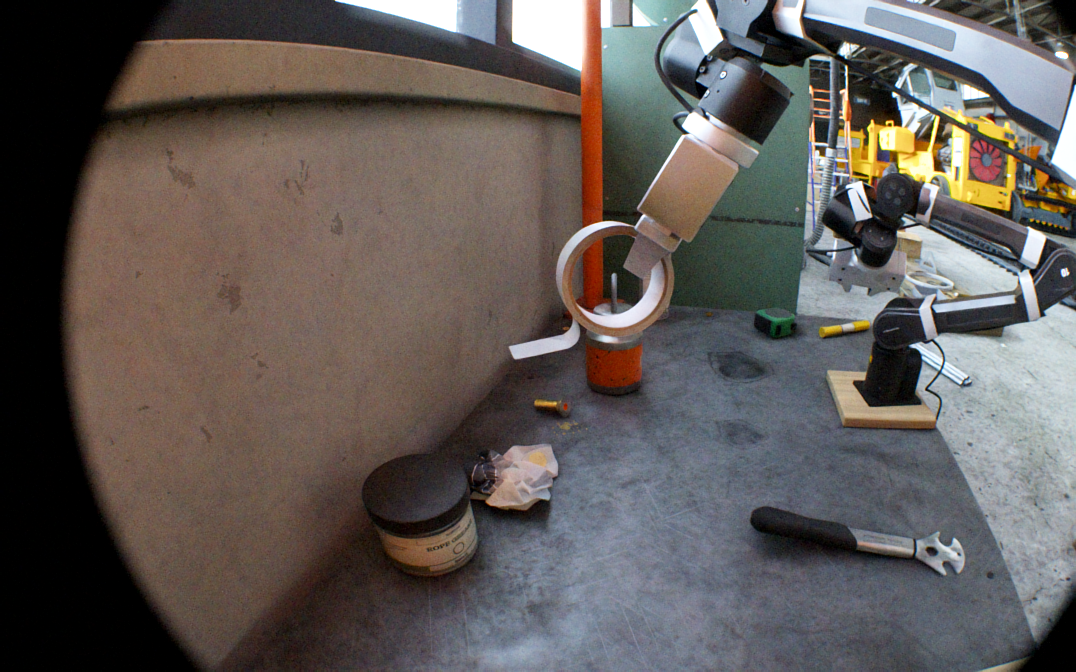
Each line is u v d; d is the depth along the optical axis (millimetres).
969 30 158
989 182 7085
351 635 311
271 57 279
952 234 7050
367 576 383
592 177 985
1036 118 142
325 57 340
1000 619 271
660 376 803
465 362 751
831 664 288
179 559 234
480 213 758
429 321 642
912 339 593
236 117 290
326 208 426
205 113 256
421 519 371
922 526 424
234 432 320
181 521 246
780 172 1160
